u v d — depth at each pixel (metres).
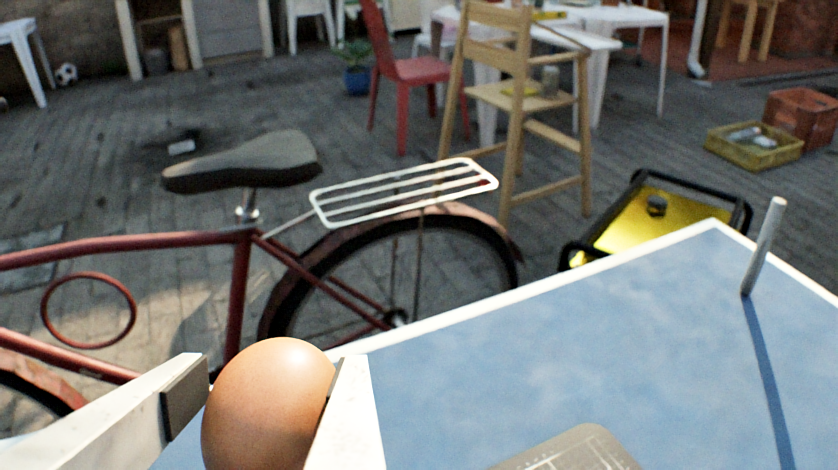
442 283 1.942
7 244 2.175
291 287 1.004
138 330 1.714
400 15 5.522
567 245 1.400
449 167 2.789
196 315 1.789
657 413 0.533
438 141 3.095
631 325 0.656
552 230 2.244
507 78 3.166
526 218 2.333
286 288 1.012
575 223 2.290
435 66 2.962
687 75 4.460
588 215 2.332
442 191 2.560
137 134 3.338
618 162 2.835
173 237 0.868
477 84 2.828
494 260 1.236
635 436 0.509
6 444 0.480
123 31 4.280
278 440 0.134
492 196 2.510
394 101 3.739
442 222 1.096
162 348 1.644
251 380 0.142
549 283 0.737
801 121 2.891
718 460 0.473
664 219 1.531
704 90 4.082
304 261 1.011
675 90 4.043
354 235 1.008
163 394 0.129
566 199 2.477
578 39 2.112
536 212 2.377
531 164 2.814
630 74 4.412
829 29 5.517
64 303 1.826
